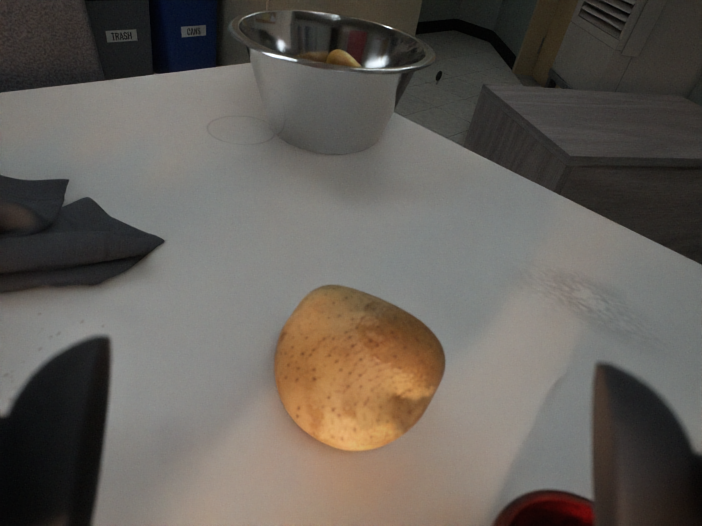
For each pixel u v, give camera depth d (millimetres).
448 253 364
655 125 1256
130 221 339
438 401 255
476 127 1381
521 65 3524
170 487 202
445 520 207
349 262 338
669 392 285
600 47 1765
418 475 221
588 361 295
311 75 391
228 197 381
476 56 3815
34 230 293
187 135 455
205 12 2372
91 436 95
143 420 223
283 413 237
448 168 480
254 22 468
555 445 245
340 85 397
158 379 242
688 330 333
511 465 232
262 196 390
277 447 222
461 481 222
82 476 92
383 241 364
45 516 60
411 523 204
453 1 4239
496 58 3855
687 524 61
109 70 2208
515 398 265
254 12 473
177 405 232
